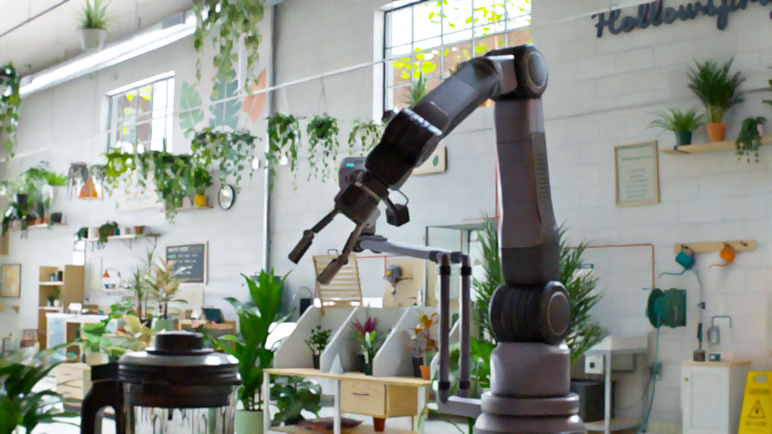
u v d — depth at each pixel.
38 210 16.541
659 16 8.388
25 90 16.387
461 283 1.649
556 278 1.420
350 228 11.074
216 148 10.265
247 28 5.729
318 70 11.677
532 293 1.386
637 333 8.349
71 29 14.445
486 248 6.226
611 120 8.694
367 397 6.352
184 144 13.672
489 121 9.723
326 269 1.192
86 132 15.883
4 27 14.231
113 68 15.379
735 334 7.682
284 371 6.975
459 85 1.285
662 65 8.343
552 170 9.131
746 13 7.778
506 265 1.420
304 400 7.710
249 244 12.408
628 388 8.369
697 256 7.987
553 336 1.384
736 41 7.836
